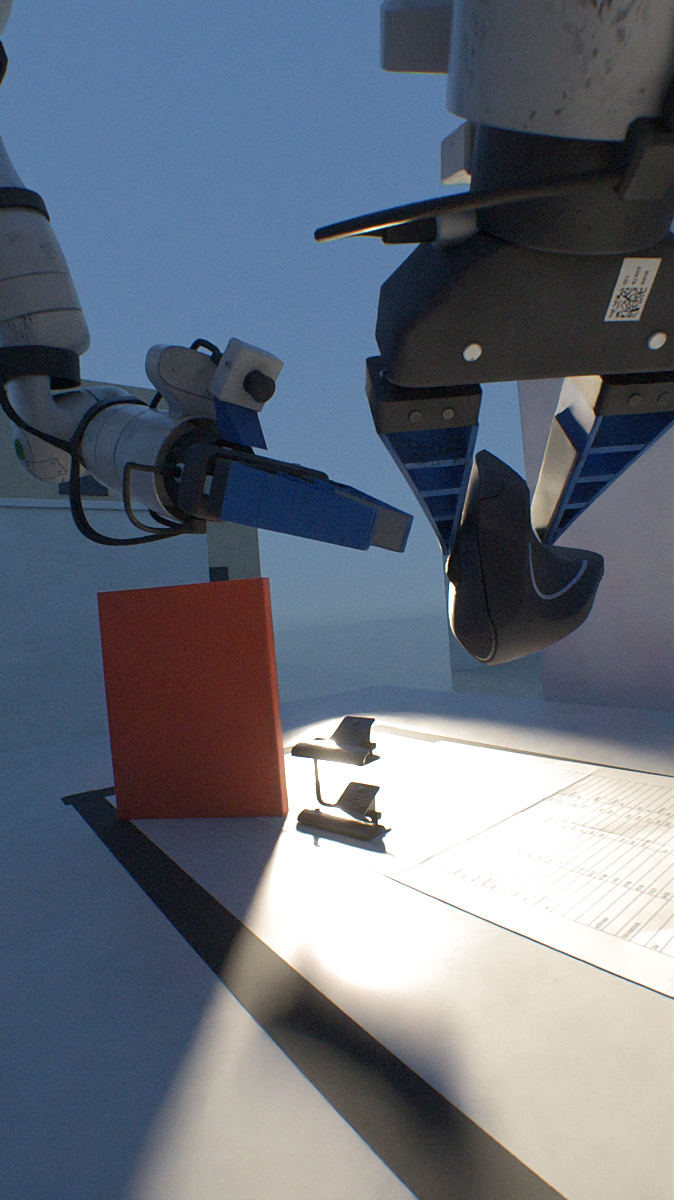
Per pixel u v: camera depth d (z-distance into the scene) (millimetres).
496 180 141
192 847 440
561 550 287
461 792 520
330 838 439
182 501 315
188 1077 212
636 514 916
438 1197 158
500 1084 198
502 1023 229
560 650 1047
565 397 220
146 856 427
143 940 312
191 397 361
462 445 210
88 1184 169
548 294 157
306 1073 210
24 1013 253
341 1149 177
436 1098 194
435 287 159
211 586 499
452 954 280
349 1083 204
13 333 417
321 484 342
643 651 921
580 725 738
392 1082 203
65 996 265
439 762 624
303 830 459
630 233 139
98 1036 236
